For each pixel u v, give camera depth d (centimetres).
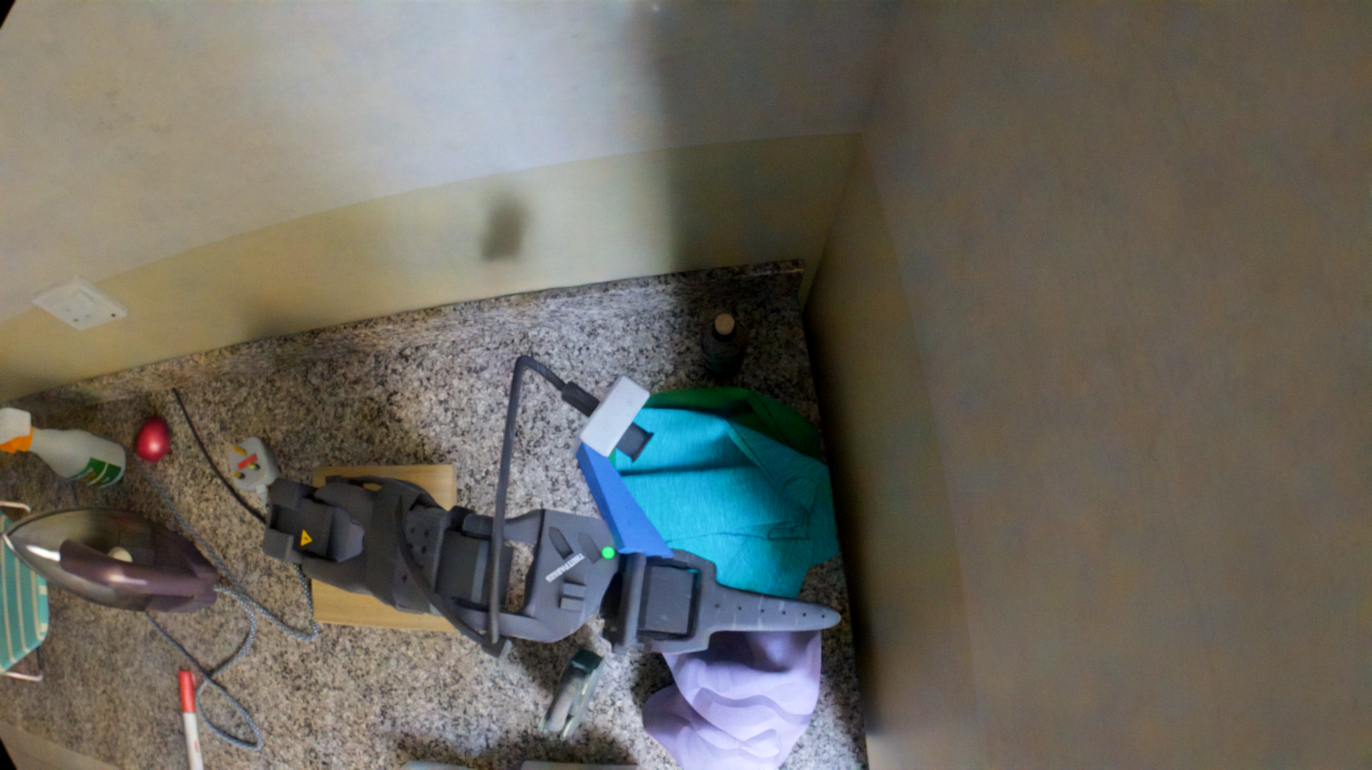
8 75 19.9
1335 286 10.3
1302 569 11.8
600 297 63.4
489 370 67.1
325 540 36.7
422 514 32.3
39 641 46.9
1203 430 16.2
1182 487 17.3
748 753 49.6
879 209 44.7
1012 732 30.2
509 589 61.3
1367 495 9.6
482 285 60.3
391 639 59.7
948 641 40.0
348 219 46.1
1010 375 29.2
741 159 47.4
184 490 63.3
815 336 71.8
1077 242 22.1
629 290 62.9
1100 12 17.1
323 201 43.2
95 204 34.4
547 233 53.6
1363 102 8.0
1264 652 12.9
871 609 59.9
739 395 65.7
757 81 39.4
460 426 65.5
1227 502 15.1
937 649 42.2
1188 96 14.3
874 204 45.6
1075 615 24.3
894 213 41.9
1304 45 9.3
